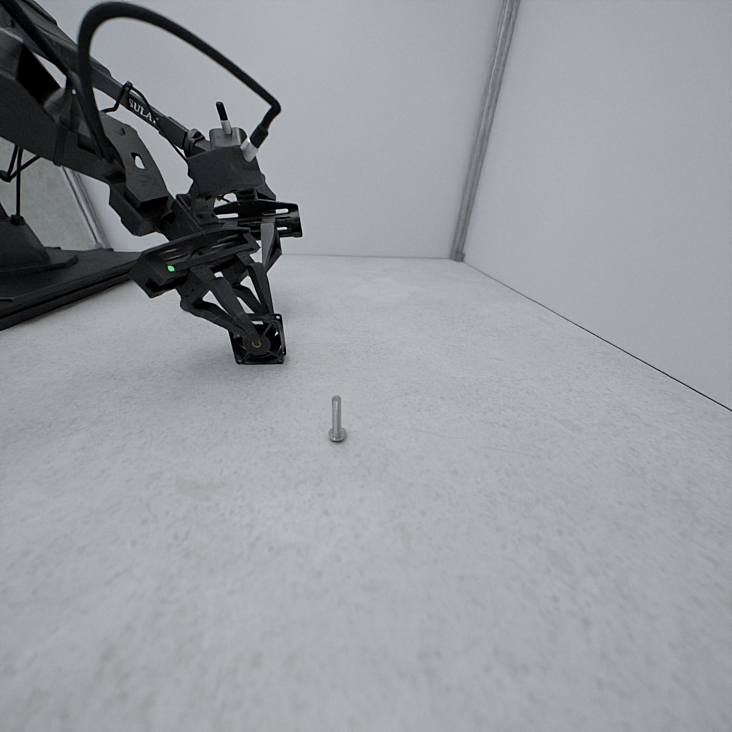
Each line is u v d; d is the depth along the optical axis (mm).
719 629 143
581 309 489
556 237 546
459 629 140
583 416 284
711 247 316
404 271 816
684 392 326
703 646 137
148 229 272
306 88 753
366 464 224
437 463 227
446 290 660
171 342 392
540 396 311
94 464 216
